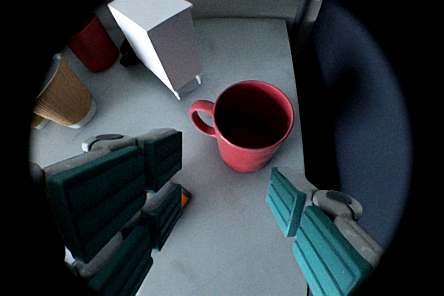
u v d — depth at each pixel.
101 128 0.286
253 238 0.216
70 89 0.229
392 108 0.148
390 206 0.145
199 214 0.230
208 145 0.262
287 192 0.059
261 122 0.246
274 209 0.069
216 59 0.319
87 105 0.274
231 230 0.221
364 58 0.187
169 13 0.170
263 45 0.325
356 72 0.207
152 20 0.168
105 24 0.383
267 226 0.220
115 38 0.369
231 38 0.337
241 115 0.241
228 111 0.215
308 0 0.310
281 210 0.064
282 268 0.202
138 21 0.170
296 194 0.054
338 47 0.246
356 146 0.210
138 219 0.055
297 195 0.054
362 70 0.194
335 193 0.052
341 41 0.236
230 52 0.323
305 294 0.189
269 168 0.245
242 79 0.299
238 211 0.229
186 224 0.227
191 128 0.274
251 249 0.212
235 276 0.203
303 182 0.060
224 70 0.309
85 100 0.267
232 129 0.265
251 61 0.312
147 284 0.204
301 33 0.390
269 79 0.296
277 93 0.176
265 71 0.302
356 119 0.211
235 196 0.235
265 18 0.355
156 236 0.060
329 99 0.283
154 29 0.168
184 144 0.265
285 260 0.205
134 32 0.196
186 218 0.230
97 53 0.296
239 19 0.357
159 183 0.056
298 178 0.064
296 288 0.193
